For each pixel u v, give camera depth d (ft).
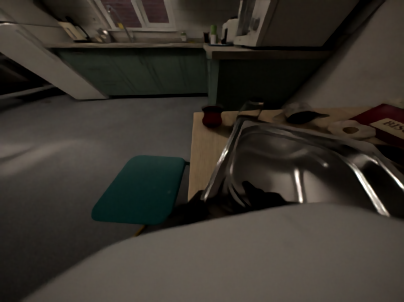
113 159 2.939
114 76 4.685
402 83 0.992
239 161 0.618
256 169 0.580
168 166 1.432
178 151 3.160
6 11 2.873
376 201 0.286
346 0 1.103
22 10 3.139
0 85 5.040
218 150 0.682
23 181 2.474
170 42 4.787
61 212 2.033
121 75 4.665
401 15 0.970
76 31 3.933
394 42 1.016
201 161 0.620
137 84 5.153
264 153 0.645
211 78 3.080
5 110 4.943
